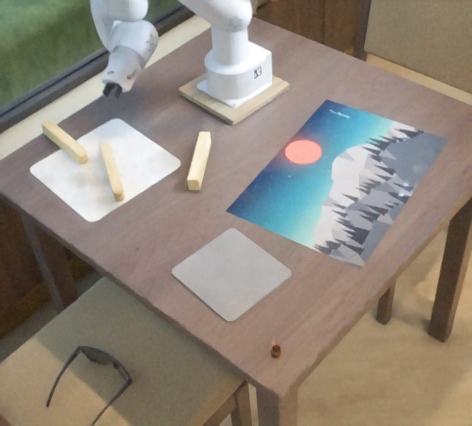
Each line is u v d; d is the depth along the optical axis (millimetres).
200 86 1689
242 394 1542
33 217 1446
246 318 1233
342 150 1528
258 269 1304
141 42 1530
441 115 1593
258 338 1203
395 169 1476
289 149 1540
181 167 1520
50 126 1596
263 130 1592
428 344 2056
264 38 1859
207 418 1453
